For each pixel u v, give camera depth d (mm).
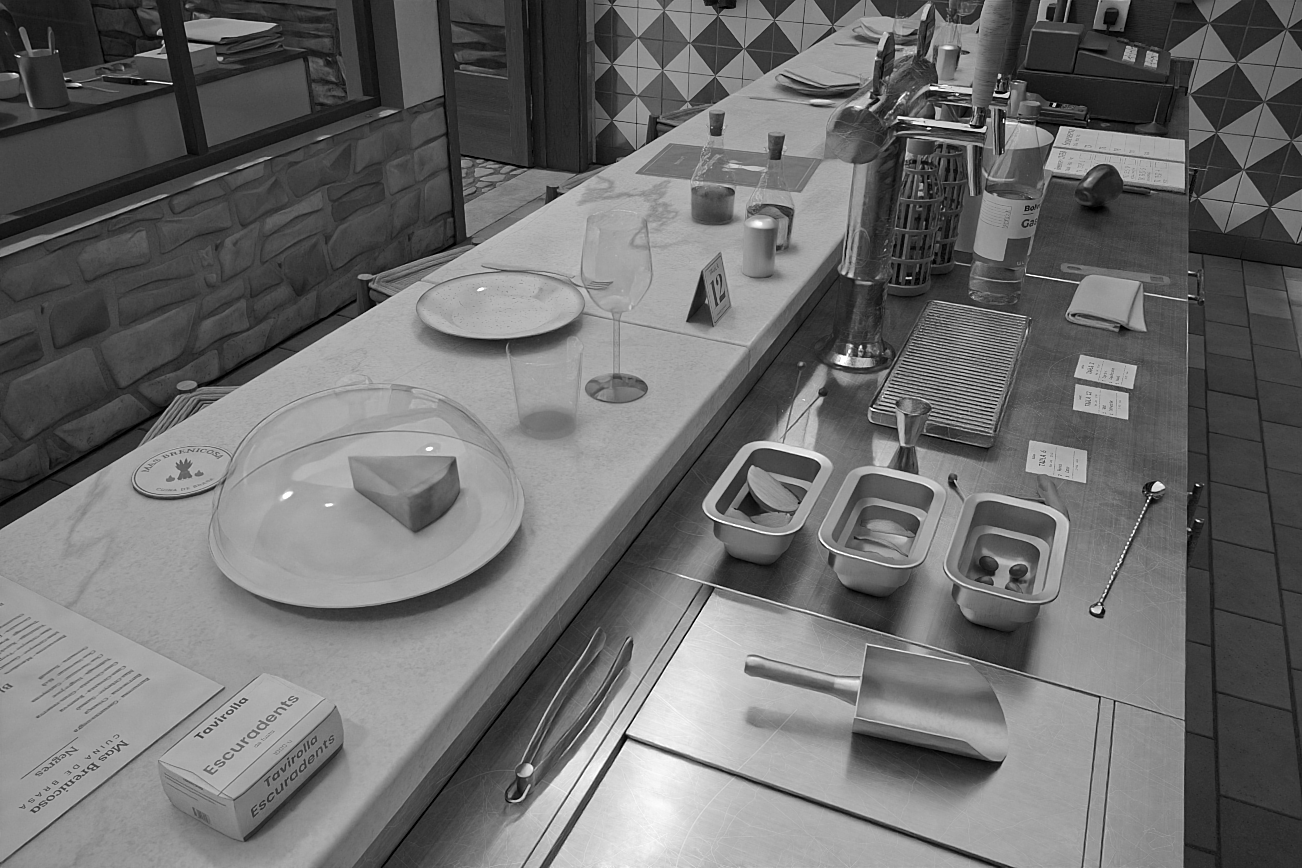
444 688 778
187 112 3104
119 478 1009
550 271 1455
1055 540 1064
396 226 3977
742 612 1061
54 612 838
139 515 958
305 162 3460
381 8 3701
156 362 3066
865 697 953
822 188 1829
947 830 838
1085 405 1442
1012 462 1313
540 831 827
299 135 3525
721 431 1365
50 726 736
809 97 2410
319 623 836
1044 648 1020
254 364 3404
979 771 891
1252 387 3397
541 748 900
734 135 2116
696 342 1291
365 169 3753
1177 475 1294
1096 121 2799
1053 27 2806
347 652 808
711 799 867
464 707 785
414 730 742
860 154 1259
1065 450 1339
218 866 644
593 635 979
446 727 765
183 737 681
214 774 655
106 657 796
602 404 1152
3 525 2627
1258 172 4216
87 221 2773
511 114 5204
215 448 1052
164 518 954
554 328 1269
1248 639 2350
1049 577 1011
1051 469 1299
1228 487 2884
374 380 1190
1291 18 3940
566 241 1582
